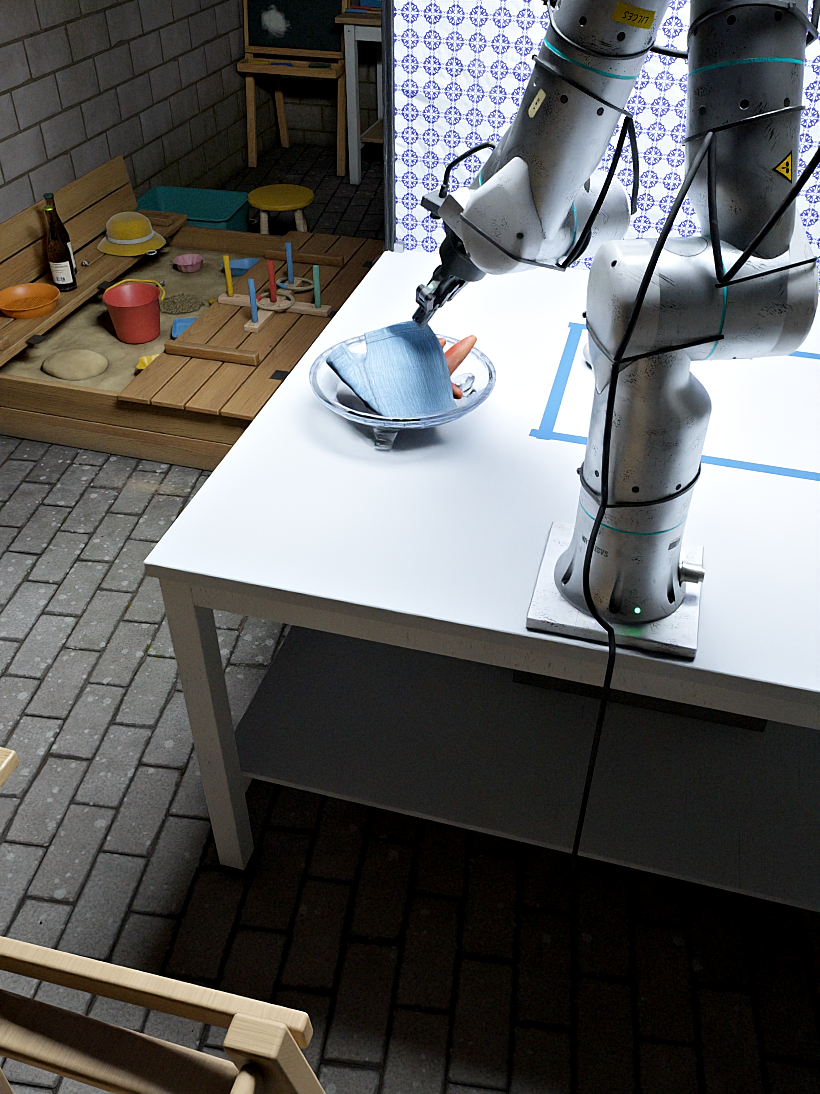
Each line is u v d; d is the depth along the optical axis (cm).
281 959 156.1
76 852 171.4
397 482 137.0
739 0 83.9
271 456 142.2
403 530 128.3
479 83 179.9
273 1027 60.6
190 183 422.9
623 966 155.2
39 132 320.1
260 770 156.4
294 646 178.6
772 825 148.4
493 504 132.9
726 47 85.7
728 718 162.8
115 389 276.3
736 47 85.2
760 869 142.4
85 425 267.6
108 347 296.5
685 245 90.5
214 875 167.8
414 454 142.7
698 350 92.7
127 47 359.3
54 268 296.1
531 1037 146.4
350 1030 147.2
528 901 164.1
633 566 108.5
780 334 91.9
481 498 134.0
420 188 195.1
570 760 158.1
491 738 161.7
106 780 183.7
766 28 84.3
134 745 190.4
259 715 165.5
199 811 178.2
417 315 140.0
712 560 123.5
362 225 410.1
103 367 283.6
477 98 181.6
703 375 161.6
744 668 108.6
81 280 308.2
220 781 151.2
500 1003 150.5
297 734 162.3
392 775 155.7
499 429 148.2
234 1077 70.7
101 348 296.2
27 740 191.3
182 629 130.8
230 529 128.4
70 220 323.3
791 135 87.7
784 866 142.8
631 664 111.0
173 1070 71.1
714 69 86.8
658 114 174.9
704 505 132.8
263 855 171.0
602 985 152.8
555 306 182.5
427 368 144.3
